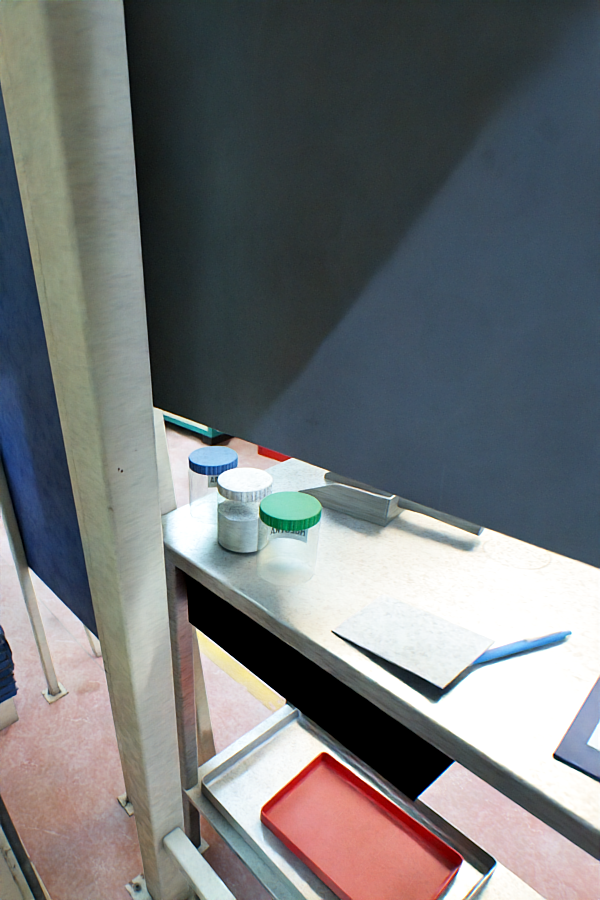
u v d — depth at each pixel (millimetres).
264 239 410
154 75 438
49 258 464
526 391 303
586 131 244
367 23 299
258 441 500
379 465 401
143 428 541
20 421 1021
